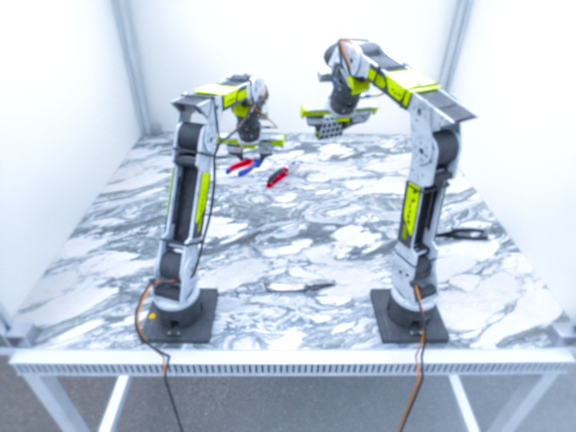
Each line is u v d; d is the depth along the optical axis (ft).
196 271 2.556
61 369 2.504
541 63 3.152
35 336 2.574
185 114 2.460
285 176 4.357
